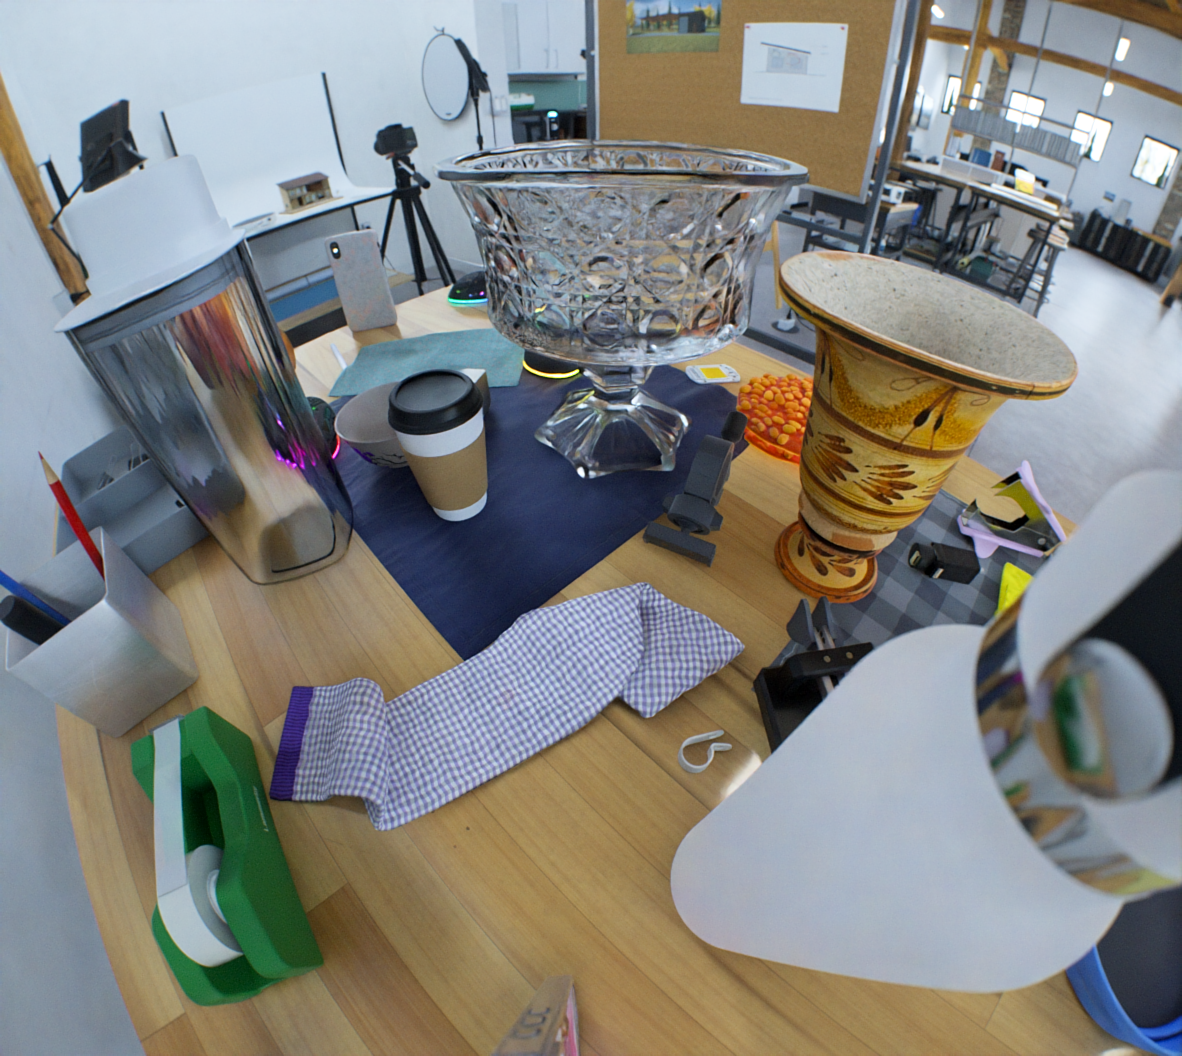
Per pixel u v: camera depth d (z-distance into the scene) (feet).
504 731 0.873
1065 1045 0.401
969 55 11.361
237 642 1.015
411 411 0.968
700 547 1.080
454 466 1.076
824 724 0.271
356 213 9.633
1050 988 0.475
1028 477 1.000
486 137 8.013
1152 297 17.513
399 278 8.970
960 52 23.143
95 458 1.467
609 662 0.936
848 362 0.673
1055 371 0.531
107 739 0.831
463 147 8.591
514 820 0.779
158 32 4.576
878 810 0.206
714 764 0.833
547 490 1.315
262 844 0.660
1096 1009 0.401
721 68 4.085
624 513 1.251
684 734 0.874
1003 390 0.493
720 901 0.427
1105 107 18.017
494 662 0.969
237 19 5.309
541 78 9.543
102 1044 0.513
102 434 3.265
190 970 0.459
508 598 1.087
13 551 1.319
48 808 0.866
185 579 1.144
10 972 0.448
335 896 0.679
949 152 14.096
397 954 0.623
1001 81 22.366
